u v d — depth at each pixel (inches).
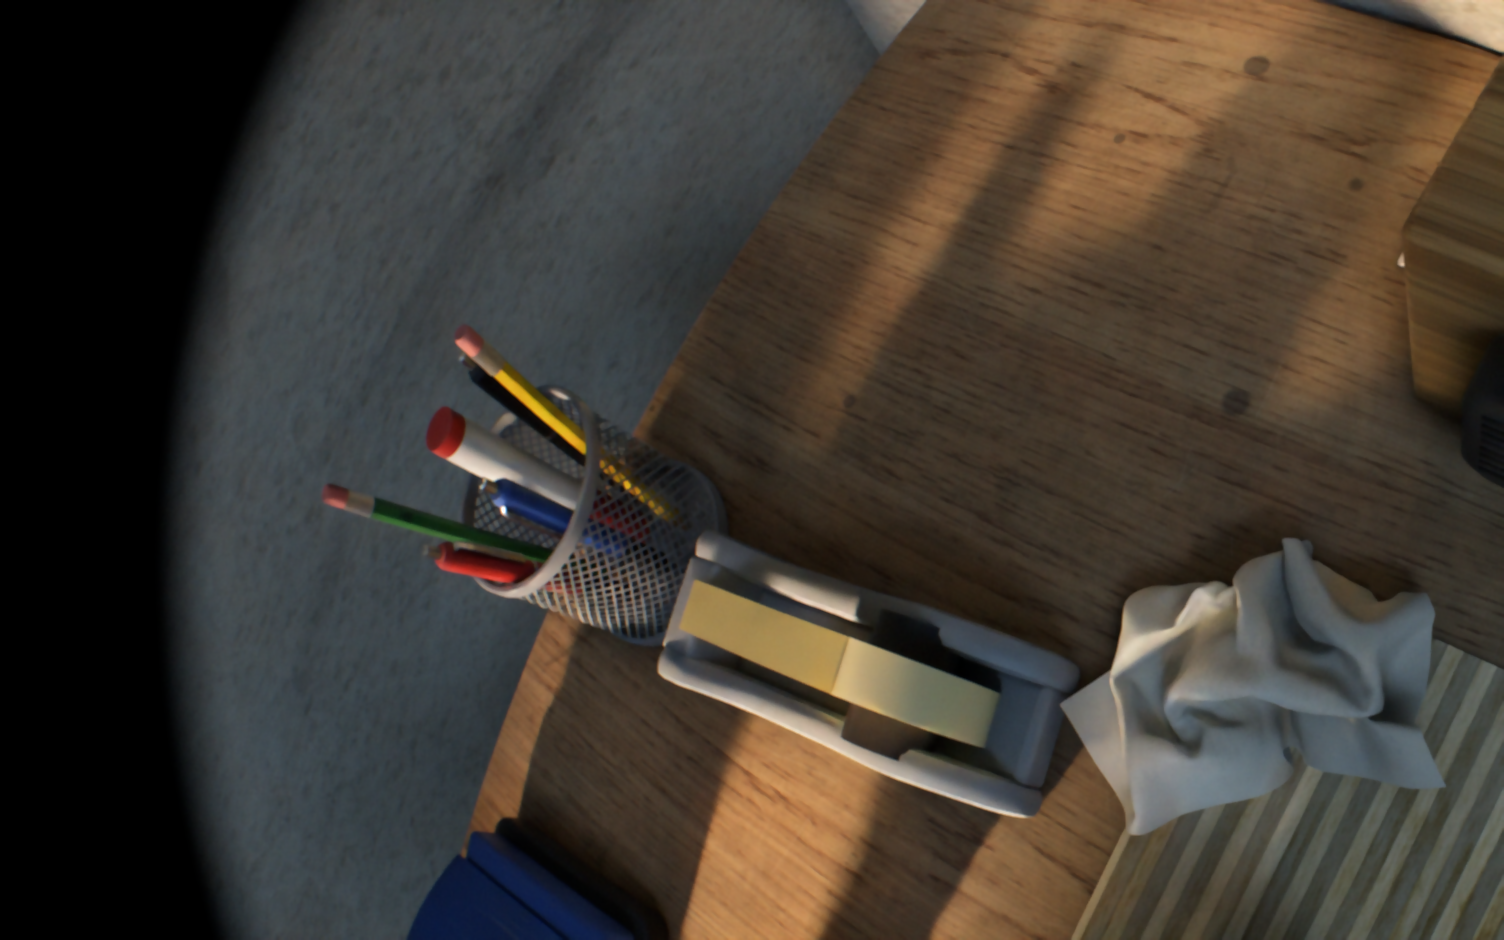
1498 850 14.39
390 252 14.81
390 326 15.54
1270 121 17.57
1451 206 11.62
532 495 11.40
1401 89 17.63
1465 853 14.40
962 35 18.62
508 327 19.06
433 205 15.49
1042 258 17.09
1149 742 14.10
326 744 16.31
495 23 14.85
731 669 14.37
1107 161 17.54
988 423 16.37
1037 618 15.53
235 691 13.17
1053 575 15.69
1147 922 14.31
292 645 14.81
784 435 16.54
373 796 18.16
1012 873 14.60
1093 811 14.79
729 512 16.24
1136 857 14.55
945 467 16.22
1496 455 13.39
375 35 11.98
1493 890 14.26
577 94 18.09
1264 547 15.66
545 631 15.88
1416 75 17.70
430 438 10.92
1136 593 15.04
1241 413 16.20
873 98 18.35
